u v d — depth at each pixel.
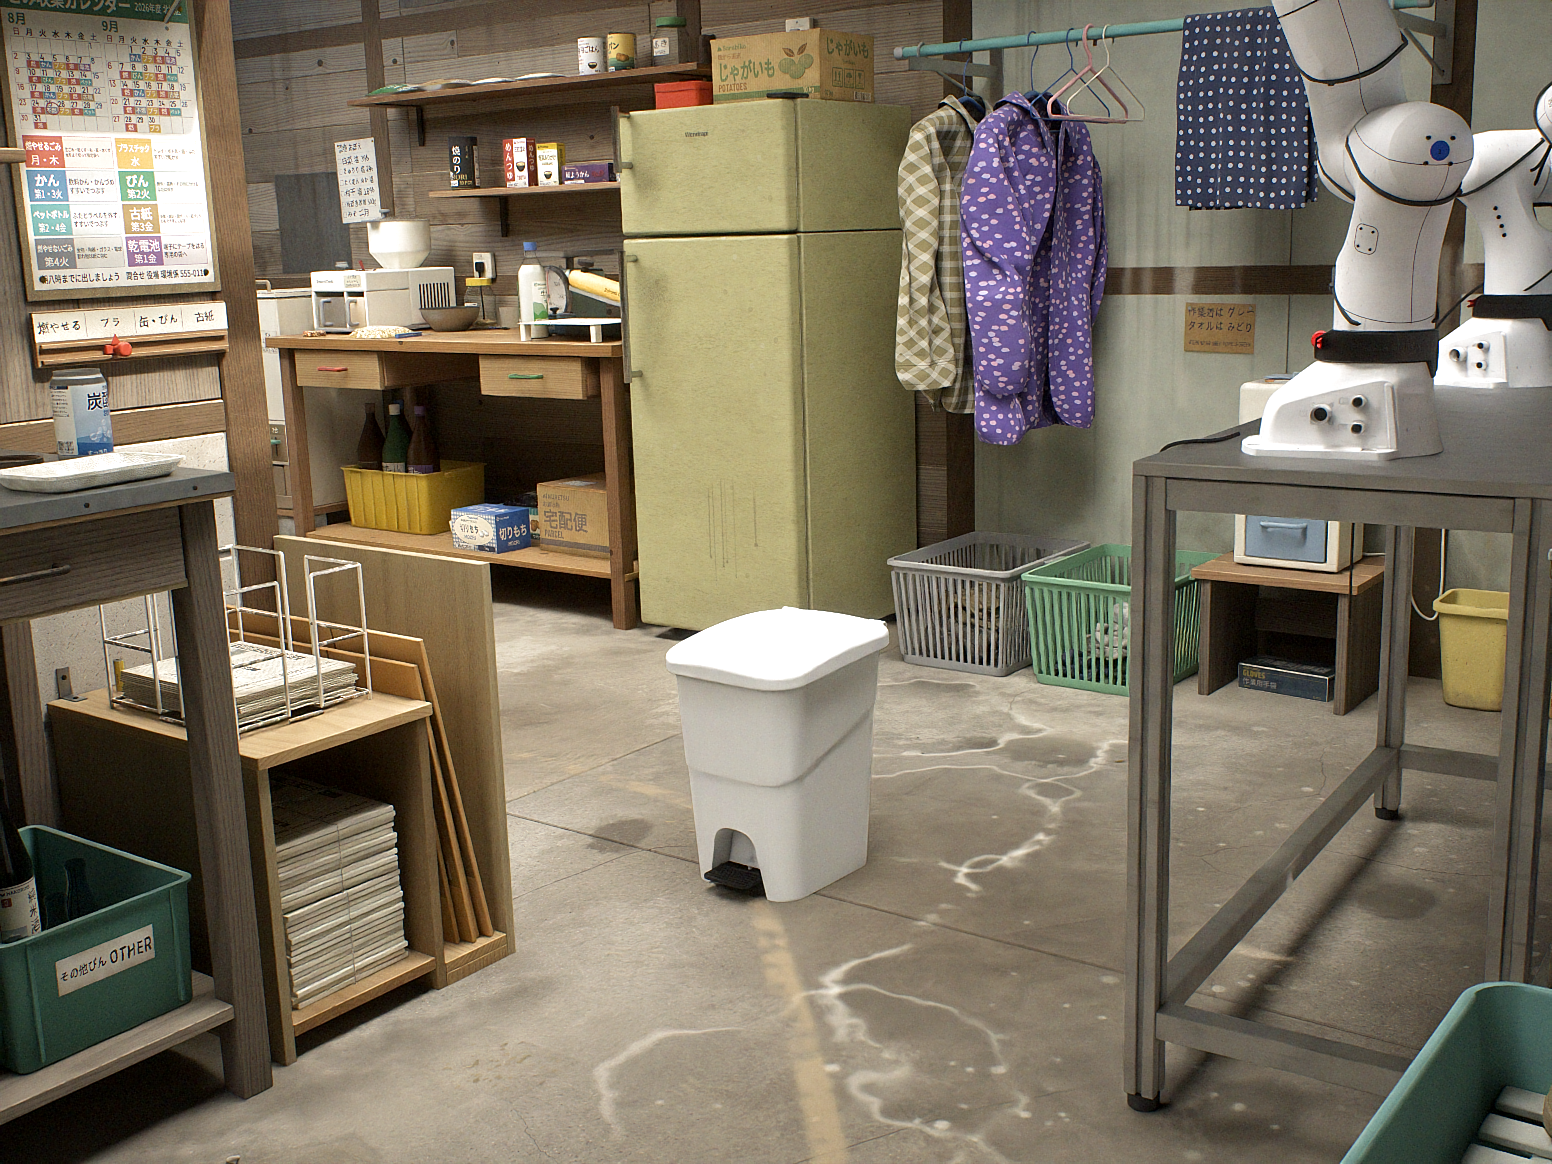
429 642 2.539
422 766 2.384
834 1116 2.074
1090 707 3.783
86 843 2.244
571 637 4.591
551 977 2.488
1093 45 3.772
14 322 2.348
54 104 2.354
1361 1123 2.022
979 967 2.478
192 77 2.525
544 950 2.583
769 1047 2.255
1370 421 1.872
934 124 3.816
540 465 5.570
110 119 2.425
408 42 5.572
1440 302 3.758
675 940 2.605
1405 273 1.840
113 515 1.893
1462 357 2.605
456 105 5.493
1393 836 2.947
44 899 2.329
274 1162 2.009
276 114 6.044
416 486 5.293
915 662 4.192
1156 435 4.231
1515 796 1.746
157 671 2.311
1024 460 4.471
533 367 4.651
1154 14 4.031
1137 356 4.222
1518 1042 1.456
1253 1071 2.152
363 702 2.386
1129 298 4.205
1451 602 3.759
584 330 4.788
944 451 4.616
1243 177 3.584
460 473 5.364
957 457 4.591
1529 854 1.742
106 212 2.434
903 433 4.545
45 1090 1.931
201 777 2.076
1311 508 1.802
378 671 2.425
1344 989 2.372
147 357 2.505
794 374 4.112
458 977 2.484
